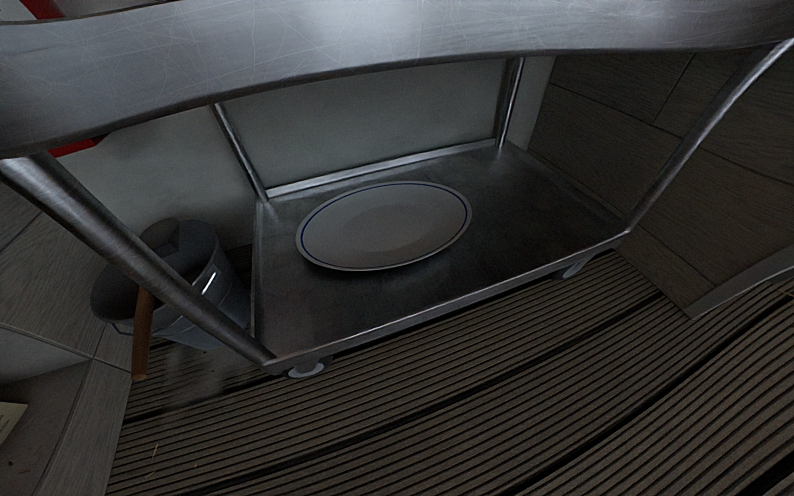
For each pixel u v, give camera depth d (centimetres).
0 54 7.5
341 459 38.2
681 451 33.9
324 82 49.9
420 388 44.9
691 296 47.1
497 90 63.4
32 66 7.9
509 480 34.8
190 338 44.7
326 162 63.1
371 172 65.7
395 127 62.3
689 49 17.5
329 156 62.2
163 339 53.6
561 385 43.0
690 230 44.6
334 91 51.8
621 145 53.2
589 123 58.8
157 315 35.8
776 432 34.2
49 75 8.2
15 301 31.6
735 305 49.1
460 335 51.0
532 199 54.9
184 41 9.1
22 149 9.4
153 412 43.6
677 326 47.7
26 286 33.4
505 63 58.6
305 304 40.5
